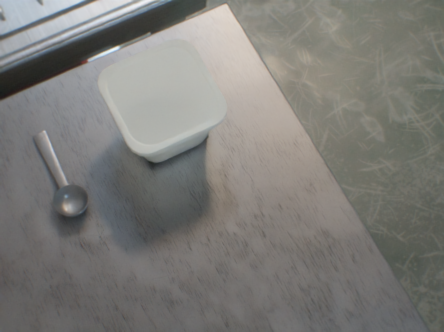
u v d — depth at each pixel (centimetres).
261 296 79.4
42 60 90.5
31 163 84.5
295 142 85.8
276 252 81.2
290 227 82.2
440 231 166.7
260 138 85.9
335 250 81.3
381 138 174.5
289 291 79.7
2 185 83.5
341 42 183.4
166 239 81.5
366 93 178.6
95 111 86.9
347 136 174.6
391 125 175.7
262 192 83.6
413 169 171.8
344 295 79.6
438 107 177.5
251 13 186.1
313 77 179.9
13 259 80.6
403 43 183.5
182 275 80.1
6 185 83.5
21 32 90.5
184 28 90.9
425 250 165.1
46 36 90.4
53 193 83.3
